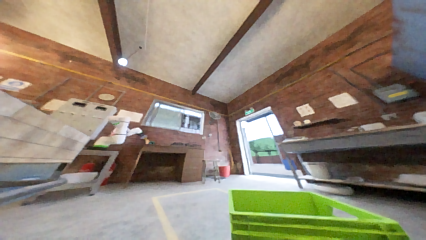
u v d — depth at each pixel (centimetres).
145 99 269.0
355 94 159.0
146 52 251.5
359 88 156.5
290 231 25.2
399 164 114.0
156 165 203.0
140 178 183.1
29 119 34.2
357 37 180.9
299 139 160.2
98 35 217.9
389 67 142.2
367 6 176.5
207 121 345.8
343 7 177.7
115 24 199.7
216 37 220.9
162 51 249.1
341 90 173.5
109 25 186.0
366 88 152.2
